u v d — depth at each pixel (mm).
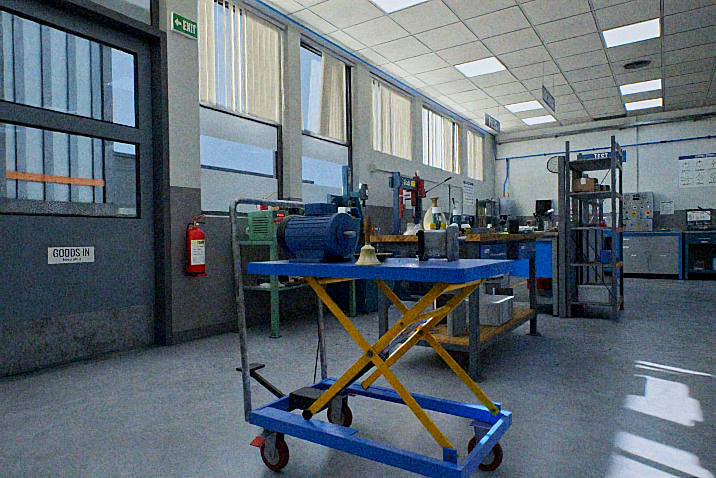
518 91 7602
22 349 3008
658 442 1896
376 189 6453
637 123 9121
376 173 6456
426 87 7327
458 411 1762
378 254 1806
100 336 3418
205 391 2599
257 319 4548
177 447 1905
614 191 4499
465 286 1538
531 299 3953
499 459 1647
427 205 7839
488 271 1428
